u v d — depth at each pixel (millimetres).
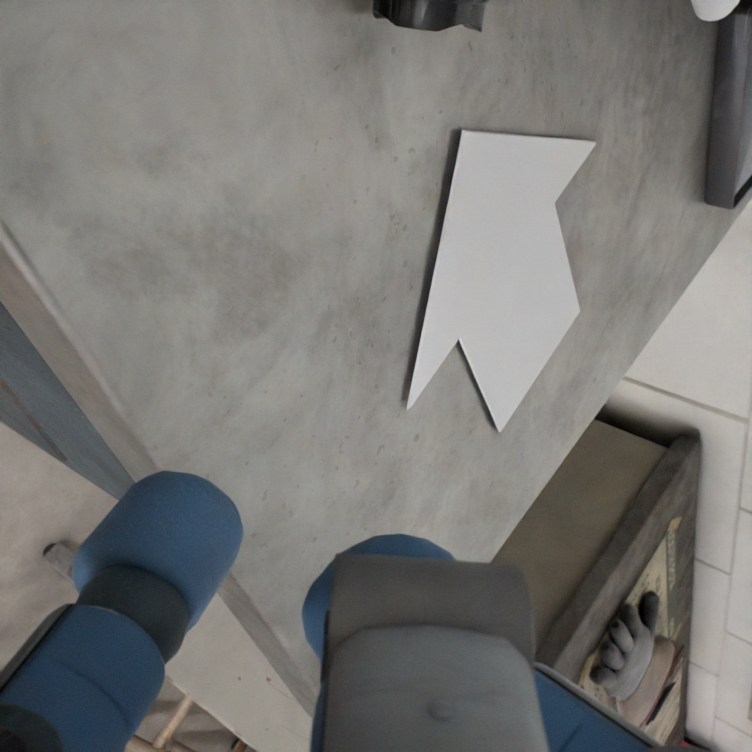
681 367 1167
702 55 410
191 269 215
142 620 142
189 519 157
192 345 224
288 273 242
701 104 429
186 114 198
